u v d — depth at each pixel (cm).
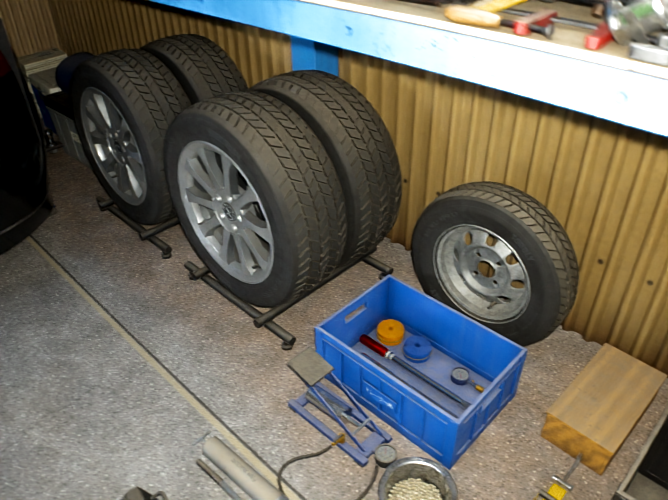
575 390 153.0
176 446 153.5
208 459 150.1
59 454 151.5
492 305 175.0
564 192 167.8
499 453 149.9
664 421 122.8
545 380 170.2
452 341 173.5
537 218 151.4
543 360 176.9
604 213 160.1
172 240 235.8
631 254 160.8
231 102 161.3
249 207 171.9
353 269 217.4
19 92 180.3
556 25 78.8
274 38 229.3
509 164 175.2
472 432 147.7
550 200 170.4
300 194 153.6
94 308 201.2
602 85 68.6
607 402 149.3
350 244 180.5
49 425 159.4
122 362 179.5
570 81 71.3
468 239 203.3
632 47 65.0
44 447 153.3
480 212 157.8
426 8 87.9
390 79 196.5
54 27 379.9
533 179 171.6
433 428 143.9
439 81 180.7
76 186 276.3
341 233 168.0
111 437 156.1
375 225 180.4
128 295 206.9
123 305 202.3
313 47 196.3
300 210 153.9
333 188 161.7
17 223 187.6
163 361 179.7
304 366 155.0
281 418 160.9
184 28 272.4
